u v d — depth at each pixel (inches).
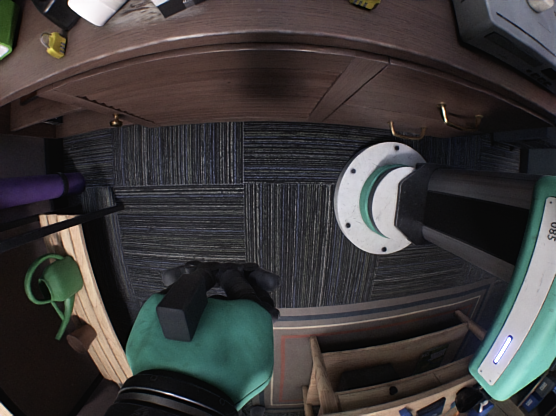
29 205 21.54
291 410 43.14
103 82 8.99
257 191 30.53
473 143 29.46
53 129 21.14
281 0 6.69
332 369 32.63
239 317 3.98
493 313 39.45
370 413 18.69
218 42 7.68
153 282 33.41
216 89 13.26
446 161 30.14
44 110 14.08
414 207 25.29
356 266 33.57
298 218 31.53
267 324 4.22
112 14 6.00
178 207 30.70
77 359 26.32
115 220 30.84
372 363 32.87
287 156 29.59
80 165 28.55
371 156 28.02
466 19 5.88
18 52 6.00
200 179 29.92
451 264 34.57
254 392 3.26
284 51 8.28
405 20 6.85
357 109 17.00
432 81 9.13
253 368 3.32
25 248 20.41
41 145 23.05
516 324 6.05
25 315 18.27
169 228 31.36
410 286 35.08
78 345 22.31
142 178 29.56
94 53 6.74
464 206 18.27
